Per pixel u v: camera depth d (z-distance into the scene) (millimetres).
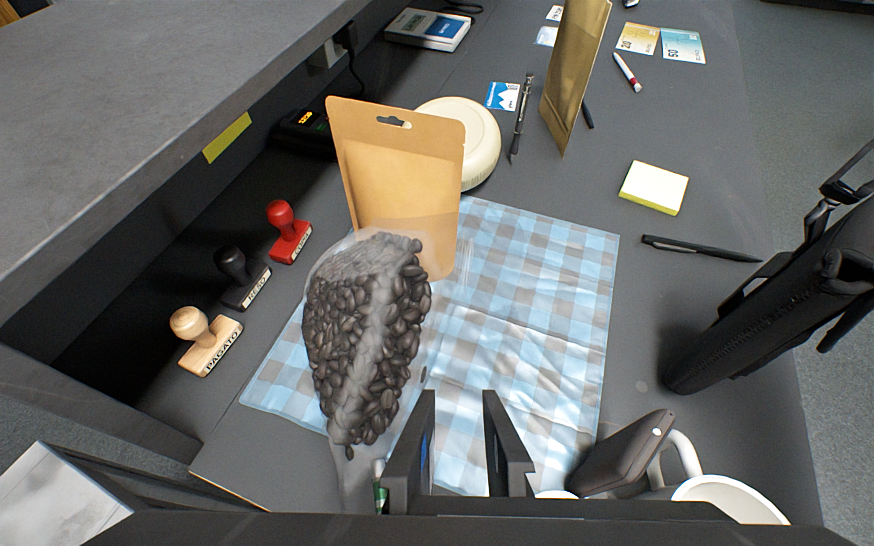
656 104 691
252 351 417
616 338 425
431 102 537
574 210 539
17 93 276
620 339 425
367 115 337
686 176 579
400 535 50
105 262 433
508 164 596
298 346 419
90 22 343
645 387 394
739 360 302
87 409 244
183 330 356
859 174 1875
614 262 485
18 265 189
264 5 364
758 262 486
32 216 206
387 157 363
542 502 66
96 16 350
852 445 1166
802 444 362
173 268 482
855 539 1030
